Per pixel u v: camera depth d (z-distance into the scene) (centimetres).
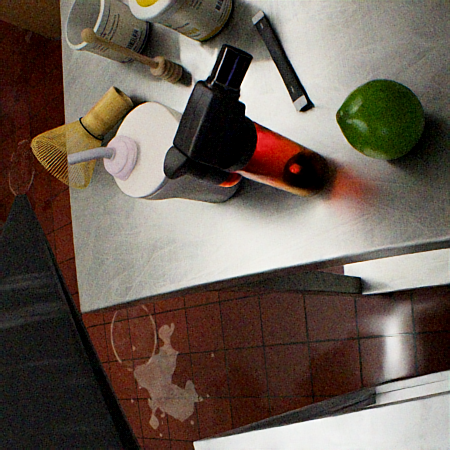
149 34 43.6
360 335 127.1
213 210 42.6
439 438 48.4
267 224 39.4
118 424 6.0
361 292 103.7
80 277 56.4
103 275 53.6
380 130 27.4
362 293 103.9
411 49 29.3
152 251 48.2
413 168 31.3
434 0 27.4
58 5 162.8
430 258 93.3
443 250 91.4
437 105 29.2
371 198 33.6
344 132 29.0
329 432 56.3
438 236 31.2
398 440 51.2
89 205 53.4
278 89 36.3
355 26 31.2
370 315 124.3
